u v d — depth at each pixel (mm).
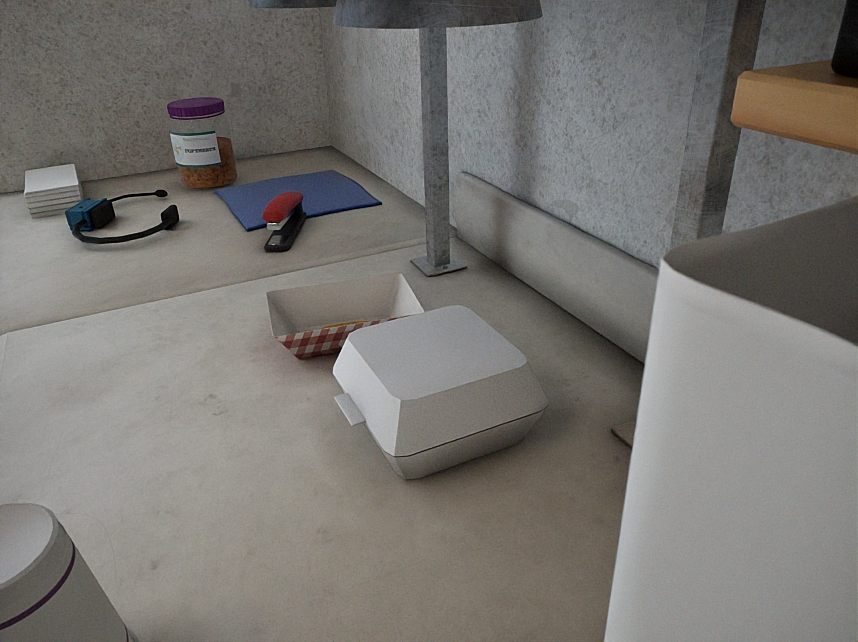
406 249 975
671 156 611
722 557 154
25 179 1199
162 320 806
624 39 630
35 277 930
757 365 131
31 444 604
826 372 119
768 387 130
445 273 897
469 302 821
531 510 512
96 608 330
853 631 128
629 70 633
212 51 1343
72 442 604
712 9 416
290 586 458
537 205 828
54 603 303
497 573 462
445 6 372
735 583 153
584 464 556
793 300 185
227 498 535
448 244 900
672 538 165
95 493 545
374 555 479
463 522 504
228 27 1338
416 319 617
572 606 436
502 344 574
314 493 536
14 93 1230
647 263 673
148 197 1233
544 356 706
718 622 161
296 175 1309
